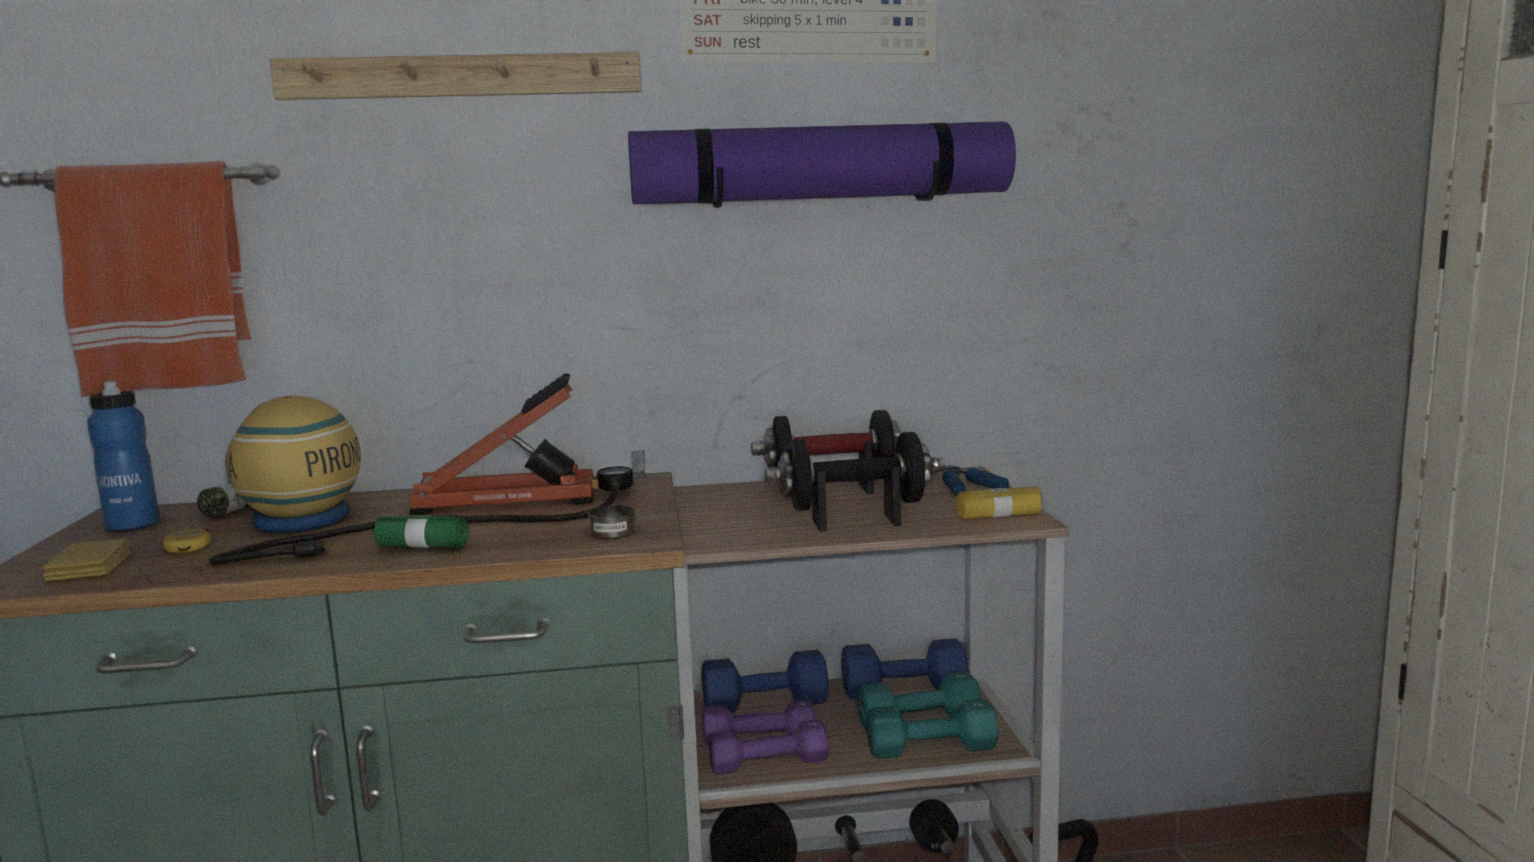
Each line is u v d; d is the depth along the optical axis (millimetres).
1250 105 1838
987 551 1941
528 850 1491
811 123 1749
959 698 1742
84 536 1567
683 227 1755
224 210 1591
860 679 1826
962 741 1666
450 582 1378
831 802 2002
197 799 1415
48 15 1575
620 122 1710
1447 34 1342
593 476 1819
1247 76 1828
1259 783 2116
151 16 1593
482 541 1477
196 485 1737
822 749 1630
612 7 1674
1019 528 1537
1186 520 1980
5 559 1721
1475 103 1305
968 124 1697
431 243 1709
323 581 1356
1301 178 1877
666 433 1820
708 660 1840
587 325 1767
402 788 1449
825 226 1785
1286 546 2018
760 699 1865
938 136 1668
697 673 1915
